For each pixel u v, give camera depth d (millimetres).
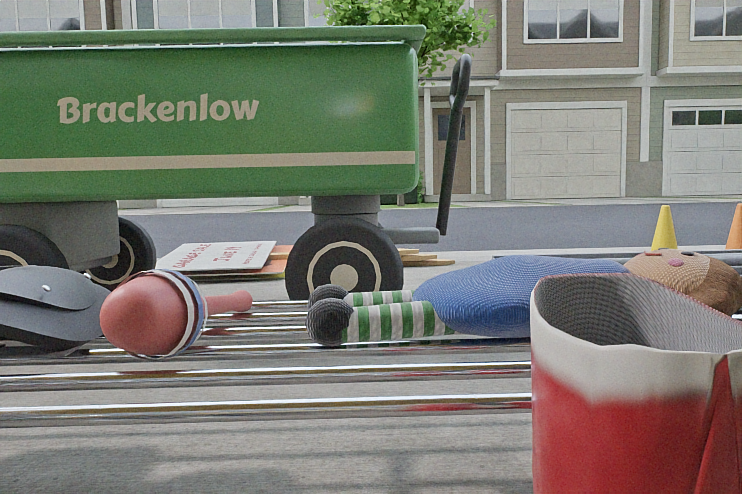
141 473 508
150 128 939
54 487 486
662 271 449
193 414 314
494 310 406
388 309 424
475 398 318
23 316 403
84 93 932
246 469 511
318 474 499
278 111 941
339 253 955
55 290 445
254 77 935
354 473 499
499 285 423
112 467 520
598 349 147
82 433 597
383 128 947
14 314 400
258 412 314
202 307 415
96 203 1206
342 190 965
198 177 948
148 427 609
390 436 573
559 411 163
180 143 943
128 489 480
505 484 475
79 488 484
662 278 446
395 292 483
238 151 946
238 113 940
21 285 425
